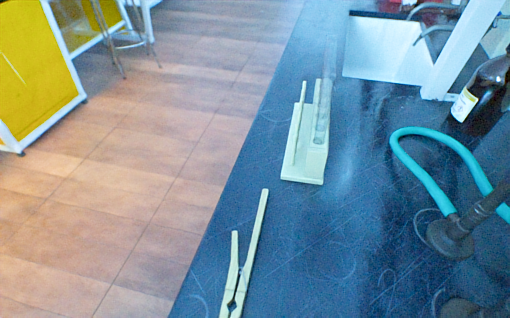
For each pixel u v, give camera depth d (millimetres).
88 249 1213
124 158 1591
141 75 2219
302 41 789
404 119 547
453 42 504
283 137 510
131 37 2548
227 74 2233
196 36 2727
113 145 1664
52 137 1711
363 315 308
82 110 1901
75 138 1706
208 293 324
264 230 380
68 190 1433
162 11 3192
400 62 1046
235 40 2667
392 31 982
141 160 1580
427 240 368
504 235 376
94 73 2238
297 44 776
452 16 923
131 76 2208
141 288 1102
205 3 3380
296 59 715
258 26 2900
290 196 419
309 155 392
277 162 467
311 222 389
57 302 1066
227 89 2083
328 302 317
